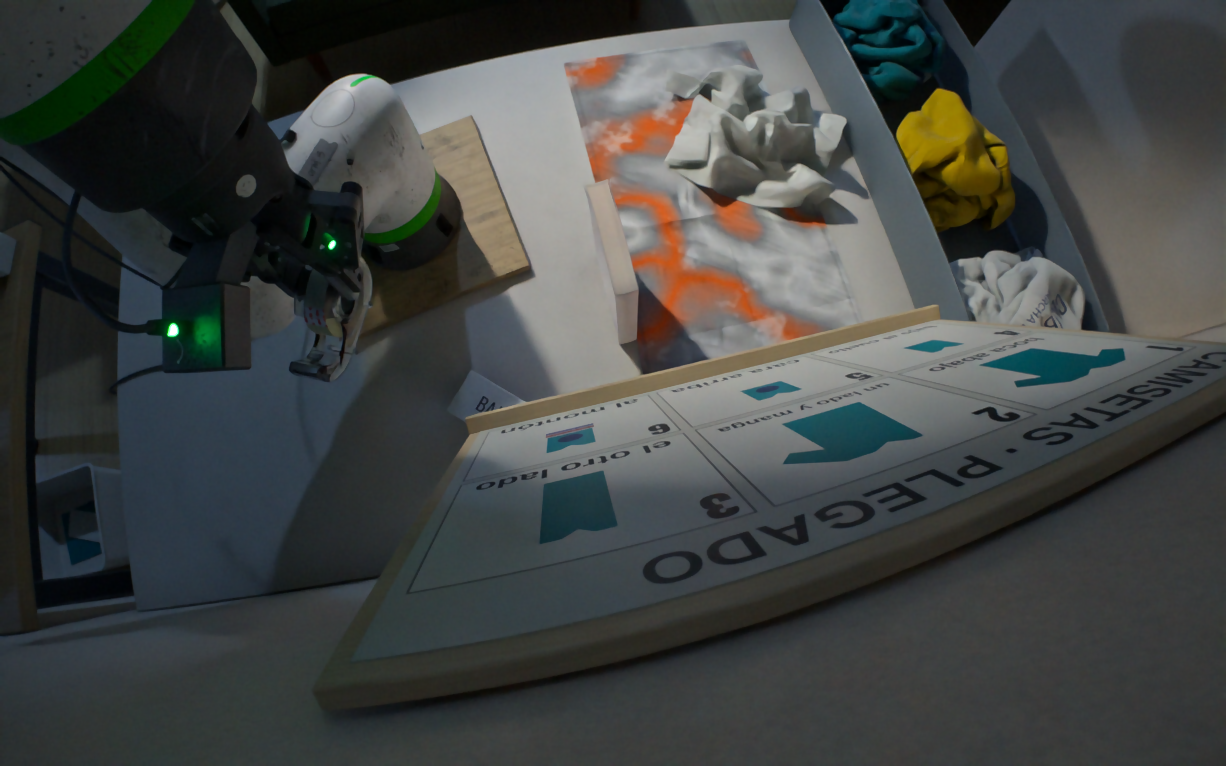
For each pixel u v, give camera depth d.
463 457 0.365
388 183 0.542
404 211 0.605
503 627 0.149
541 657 0.134
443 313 0.715
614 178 0.770
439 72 0.810
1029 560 0.122
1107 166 0.857
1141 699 0.052
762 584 0.145
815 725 0.082
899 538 0.149
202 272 0.225
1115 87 0.782
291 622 0.344
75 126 0.135
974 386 0.262
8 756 0.098
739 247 0.752
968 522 0.146
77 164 0.148
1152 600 0.074
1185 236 0.727
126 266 0.422
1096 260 0.945
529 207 0.755
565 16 1.765
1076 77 0.861
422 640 0.148
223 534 0.631
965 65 0.772
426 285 0.708
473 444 0.395
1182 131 0.678
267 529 0.637
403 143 0.534
